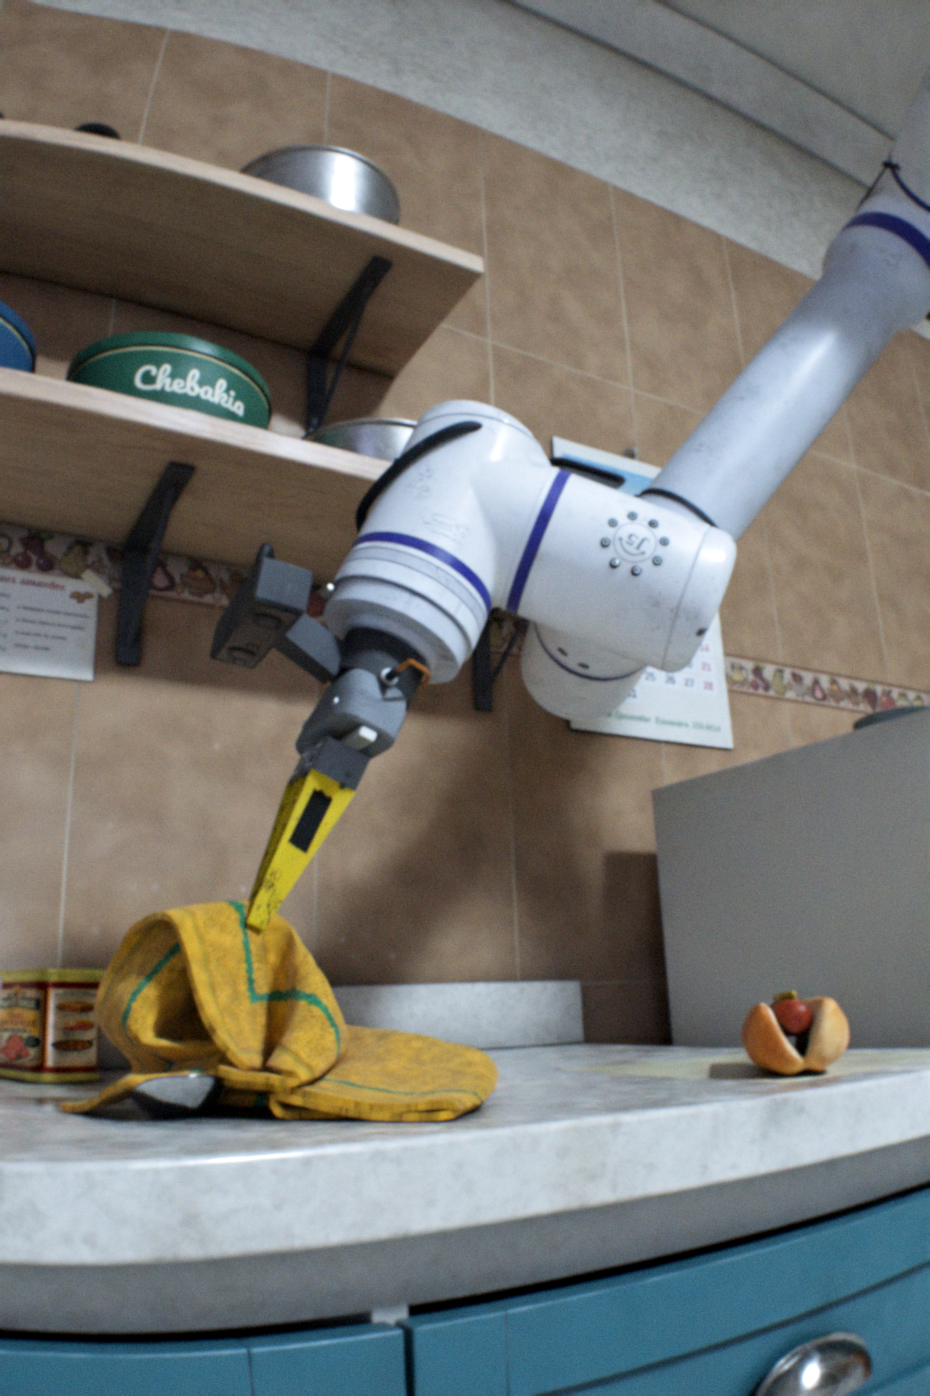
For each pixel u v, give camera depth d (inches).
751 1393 19.38
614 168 64.25
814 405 32.33
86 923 36.66
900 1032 34.17
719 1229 20.56
